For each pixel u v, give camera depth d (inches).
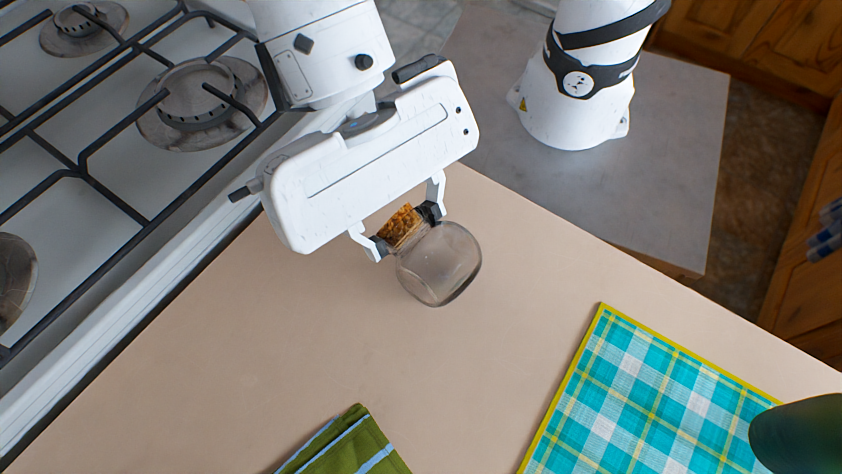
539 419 15.39
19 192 19.00
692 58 73.59
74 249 17.70
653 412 15.37
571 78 21.93
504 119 26.70
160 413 15.48
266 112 21.09
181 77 21.55
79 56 22.97
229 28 22.74
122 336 16.96
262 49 12.25
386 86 71.01
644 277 17.87
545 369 16.18
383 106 15.29
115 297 16.25
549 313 17.17
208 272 18.00
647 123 26.55
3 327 16.10
